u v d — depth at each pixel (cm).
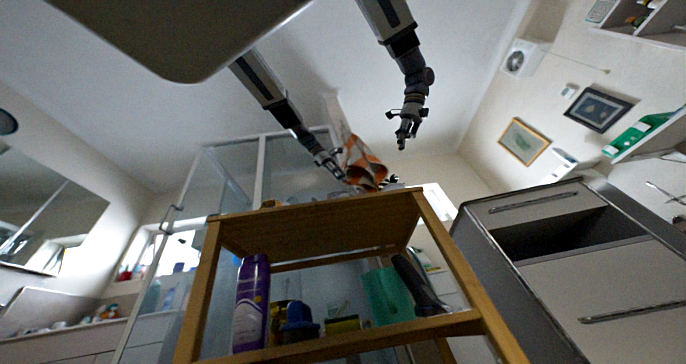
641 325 56.0
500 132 205.0
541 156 171.9
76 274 161.3
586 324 58.0
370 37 162.3
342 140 136.9
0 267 126.4
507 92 188.9
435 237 49.7
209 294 44.1
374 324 151.2
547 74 155.0
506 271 74.5
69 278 156.7
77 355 110.5
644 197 120.5
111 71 154.0
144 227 221.1
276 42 155.5
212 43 42.6
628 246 68.2
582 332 57.1
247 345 43.3
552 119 158.1
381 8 52.6
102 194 192.3
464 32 169.8
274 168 257.9
